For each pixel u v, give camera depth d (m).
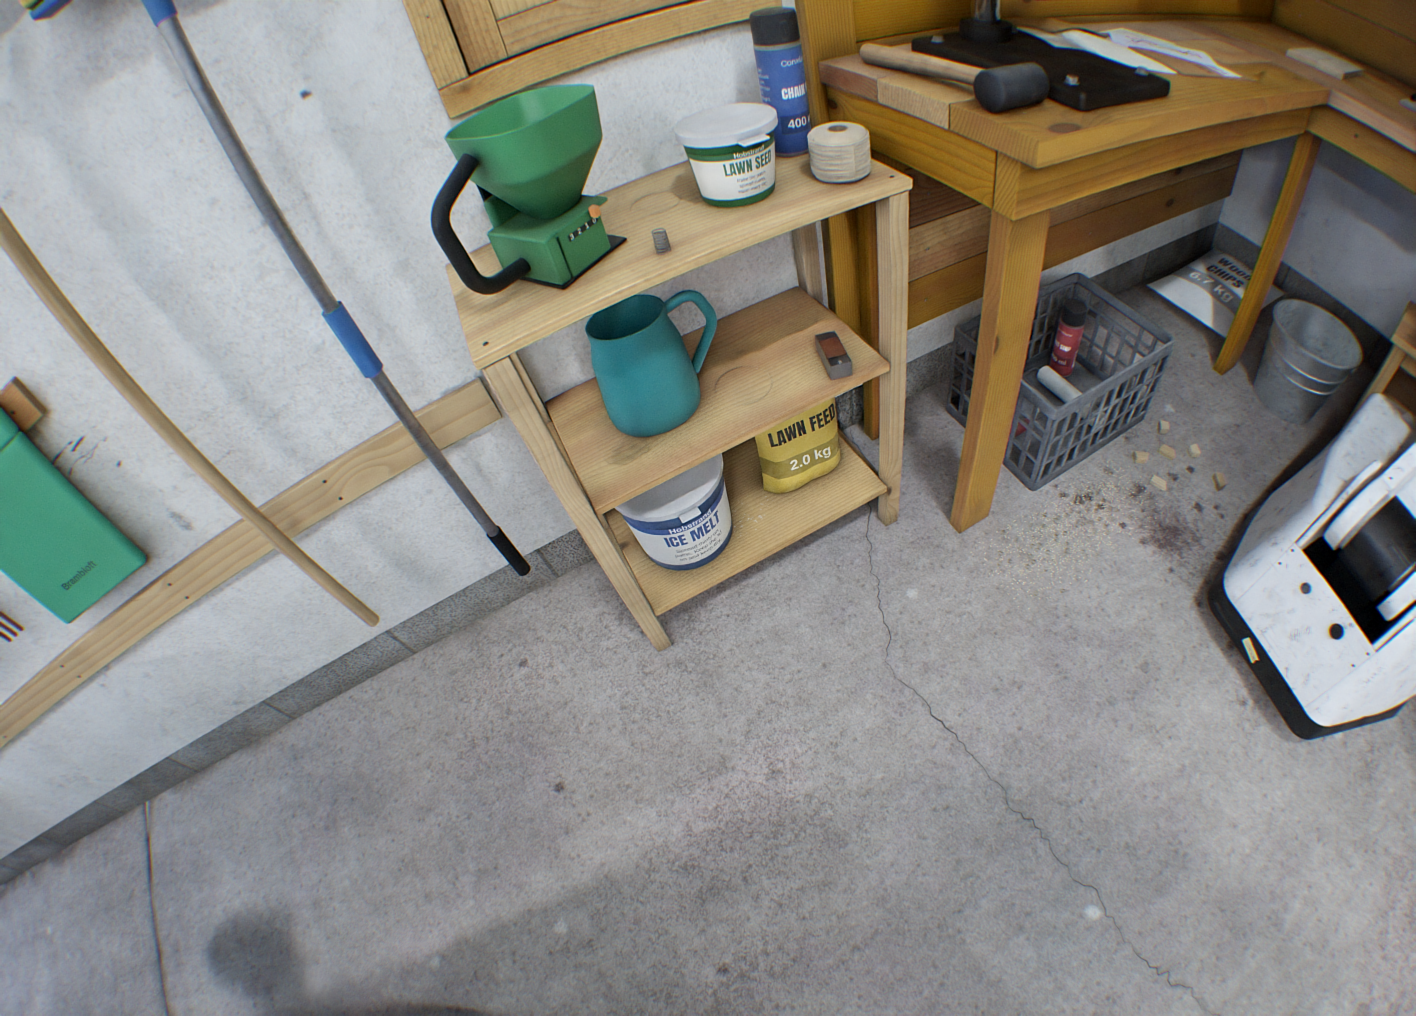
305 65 0.541
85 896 1.034
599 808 1.126
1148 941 0.805
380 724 1.292
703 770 1.145
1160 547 1.242
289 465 0.911
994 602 1.247
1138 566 1.227
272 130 0.573
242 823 1.168
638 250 0.740
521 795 1.159
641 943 0.965
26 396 0.542
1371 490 0.723
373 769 1.227
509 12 0.625
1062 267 1.530
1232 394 1.455
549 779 1.173
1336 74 0.790
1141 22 0.969
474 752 1.226
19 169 0.377
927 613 1.260
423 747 1.246
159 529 0.829
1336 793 0.840
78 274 0.518
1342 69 0.792
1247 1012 0.668
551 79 0.718
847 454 1.341
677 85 0.804
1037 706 1.104
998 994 0.817
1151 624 1.147
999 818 0.999
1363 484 0.774
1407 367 0.936
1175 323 1.649
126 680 0.960
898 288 0.899
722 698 1.226
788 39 0.700
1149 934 0.812
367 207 0.717
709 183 0.742
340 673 1.307
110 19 0.346
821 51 0.823
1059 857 0.934
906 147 0.797
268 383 0.801
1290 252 1.540
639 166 0.875
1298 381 1.250
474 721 1.269
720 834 1.068
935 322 1.452
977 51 0.725
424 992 0.927
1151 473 1.357
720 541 1.214
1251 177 1.531
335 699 1.347
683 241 0.735
